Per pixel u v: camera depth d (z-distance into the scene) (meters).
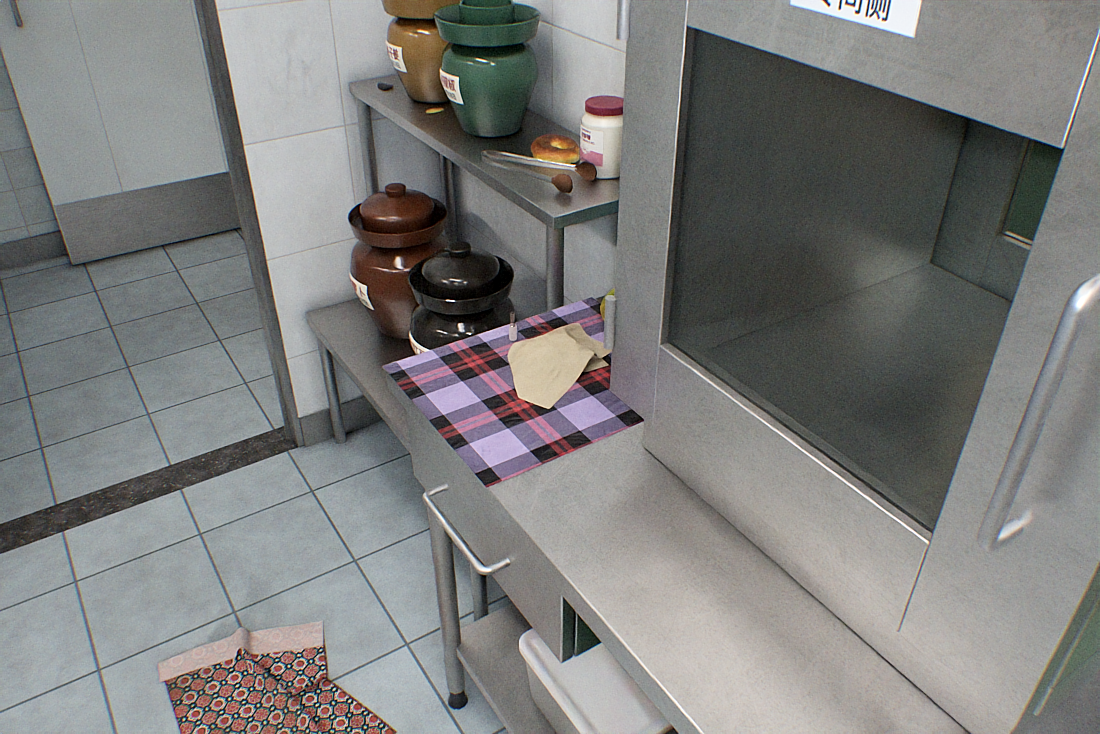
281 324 2.306
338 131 2.138
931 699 0.884
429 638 1.977
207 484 2.394
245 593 2.079
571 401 1.297
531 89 1.731
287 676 1.888
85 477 2.412
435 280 1.822
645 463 1.185
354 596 2.075
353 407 2.558
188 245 3.584
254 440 2.552
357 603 2.058
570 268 1.993
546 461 1.185
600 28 1.625
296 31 1.968
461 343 1.425
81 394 2.731
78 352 2.927
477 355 1.397
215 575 2.124
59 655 1.926
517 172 1.623
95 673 1.889
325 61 2.038
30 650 1.935
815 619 0.968
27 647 1.942
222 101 1.990
